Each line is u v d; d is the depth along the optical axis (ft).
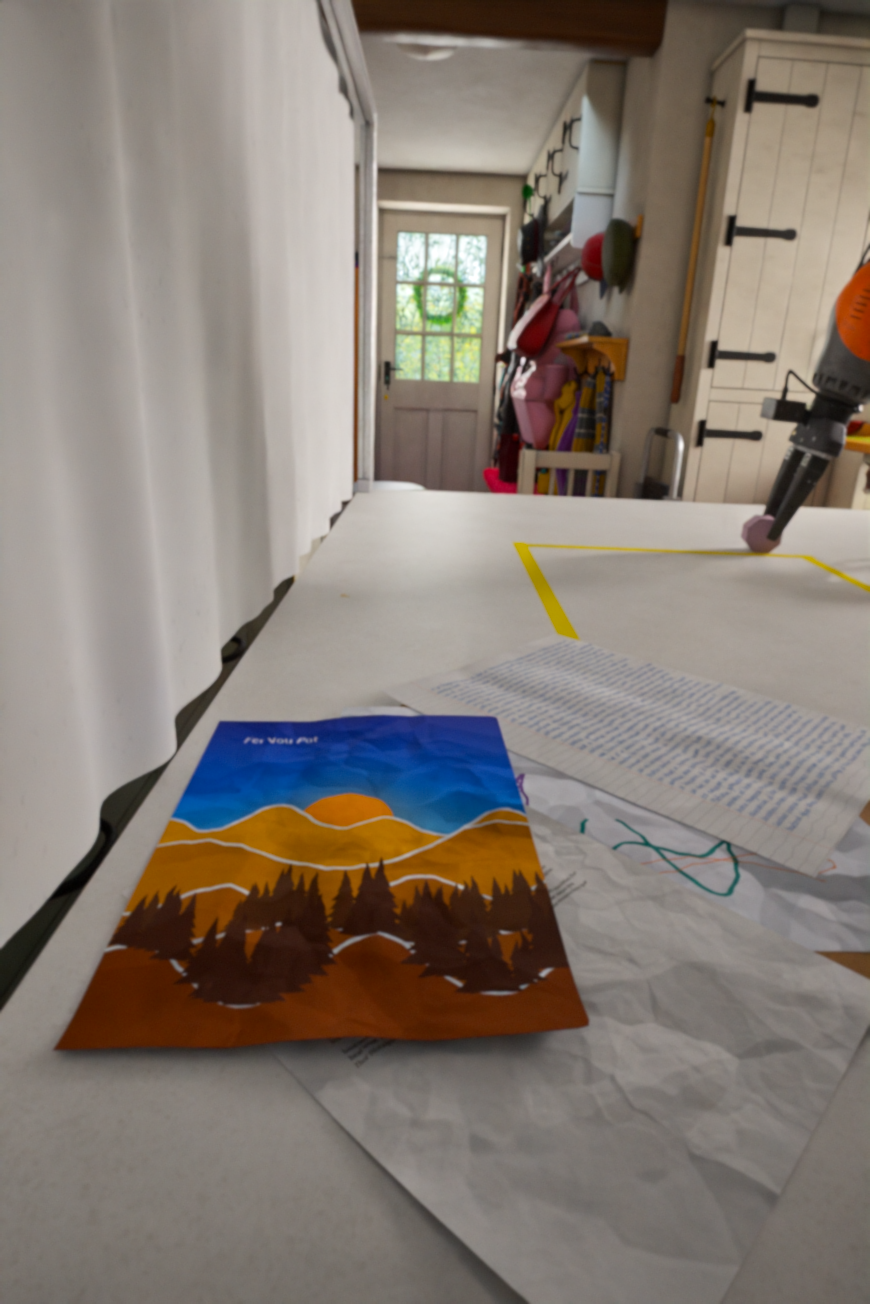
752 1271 0.728
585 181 9.477
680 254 8.294
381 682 2.112
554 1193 0.795
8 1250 0.717
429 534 4.079
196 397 1.850
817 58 6.926
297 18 2.821
